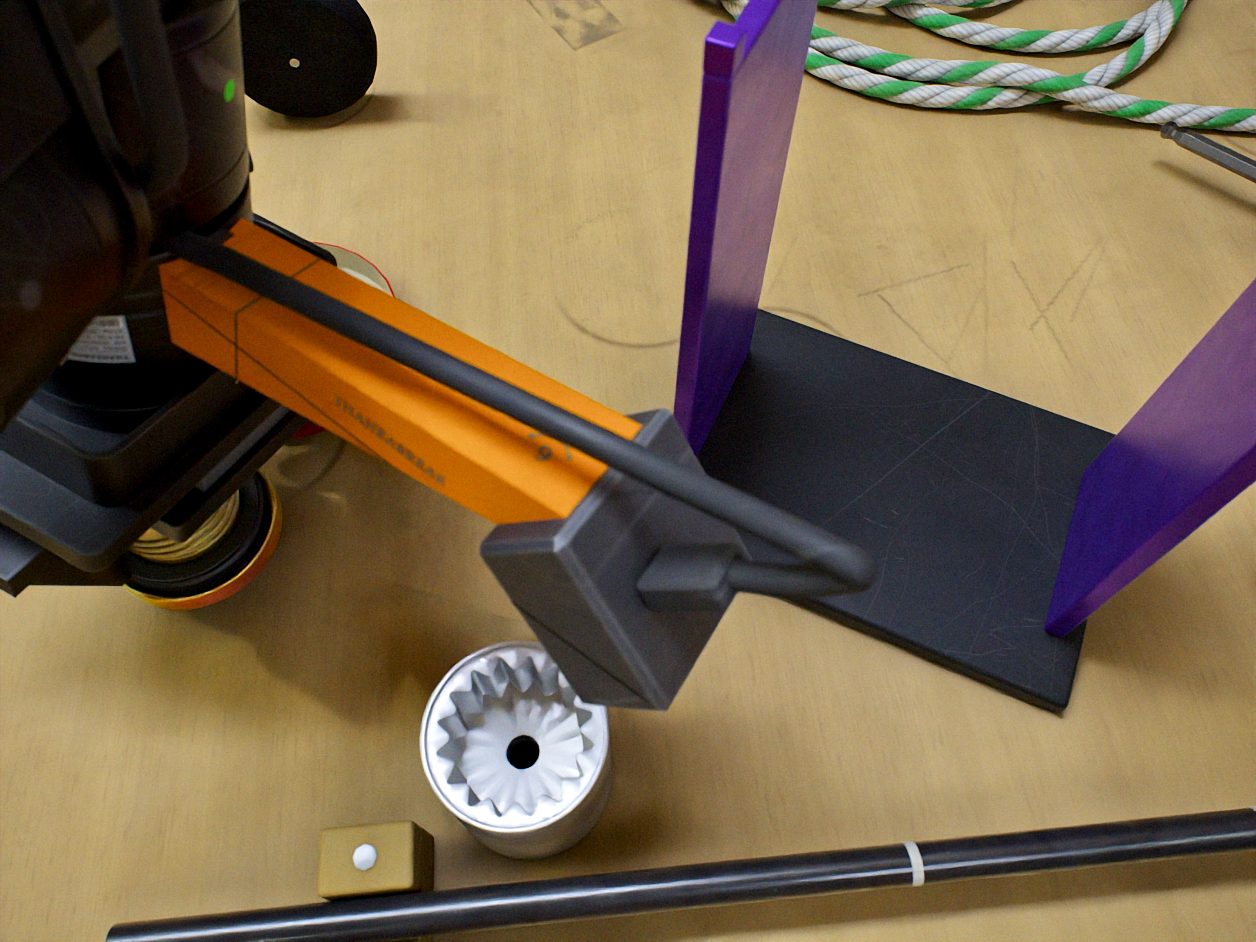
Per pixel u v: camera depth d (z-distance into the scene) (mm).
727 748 271
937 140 396
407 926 225
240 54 180
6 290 129
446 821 262
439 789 221
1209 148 364
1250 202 375
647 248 368
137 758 273
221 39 168
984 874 230
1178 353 339
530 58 428
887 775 266
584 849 258
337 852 232
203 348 197
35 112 130
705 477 151
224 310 183
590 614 163
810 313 351
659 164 392
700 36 434
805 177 387
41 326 137
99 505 205
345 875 229
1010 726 273
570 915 227
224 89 175
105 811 265
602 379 337
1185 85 411
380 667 285
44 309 136
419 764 270
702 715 276
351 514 311
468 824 218
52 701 281
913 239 368
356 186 389
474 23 442
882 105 408
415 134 404
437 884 254
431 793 266
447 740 227
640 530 171
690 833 260
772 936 246
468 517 310
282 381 187
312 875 256
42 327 137
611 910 227
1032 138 396
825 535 144
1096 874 253
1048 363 337
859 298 354
